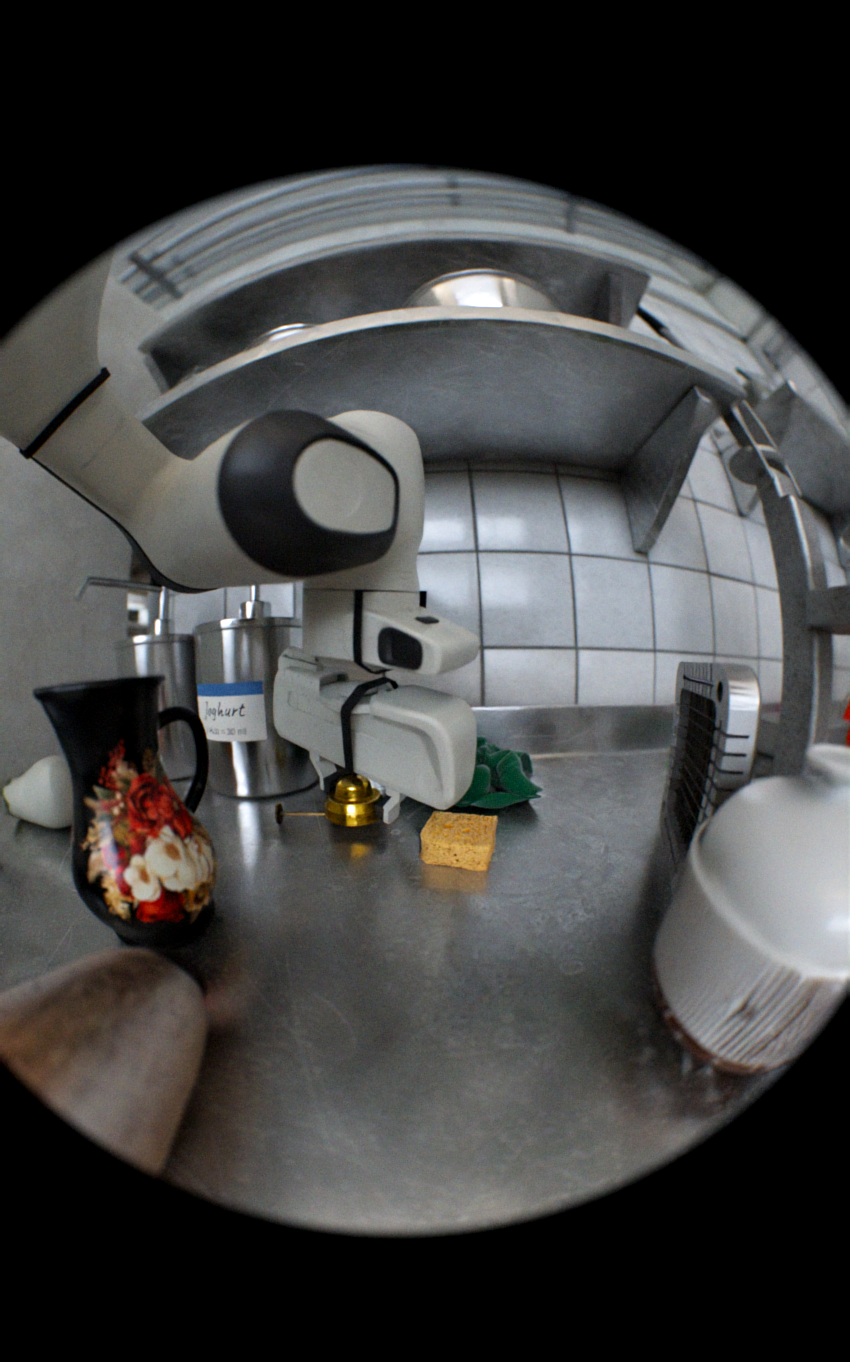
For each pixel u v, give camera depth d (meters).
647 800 0.284
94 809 0.108
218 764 0.350
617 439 0.310
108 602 0.479
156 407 0.220
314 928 0.161
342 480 0.129
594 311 0.209
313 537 0.129
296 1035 0.086
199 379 0.207
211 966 0.117
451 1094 0.058
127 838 0.113
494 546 0.470
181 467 0.152
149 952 0.075
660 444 0.260
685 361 0.115
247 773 0.347
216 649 0.331
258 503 0.110
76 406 0.064
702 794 0.146
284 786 0.366
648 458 0.301
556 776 0.394
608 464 0.383
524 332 0.164
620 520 0.422
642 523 0.375
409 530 0.201
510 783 0.311
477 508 0.465
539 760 0.466
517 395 0.271
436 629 0.206
